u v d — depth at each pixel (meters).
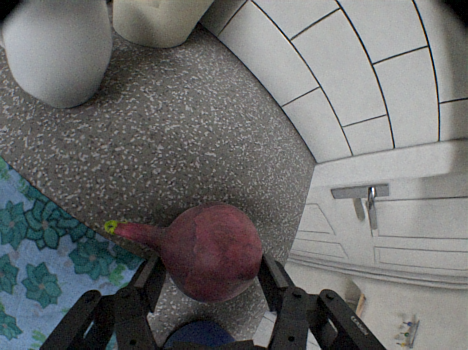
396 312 0.507
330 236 0.630
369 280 0.728
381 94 0.128
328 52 0.120
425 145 0.127
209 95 0.152
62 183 0.078
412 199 0.245
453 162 0.104
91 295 0.052
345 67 0.125
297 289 0.072
